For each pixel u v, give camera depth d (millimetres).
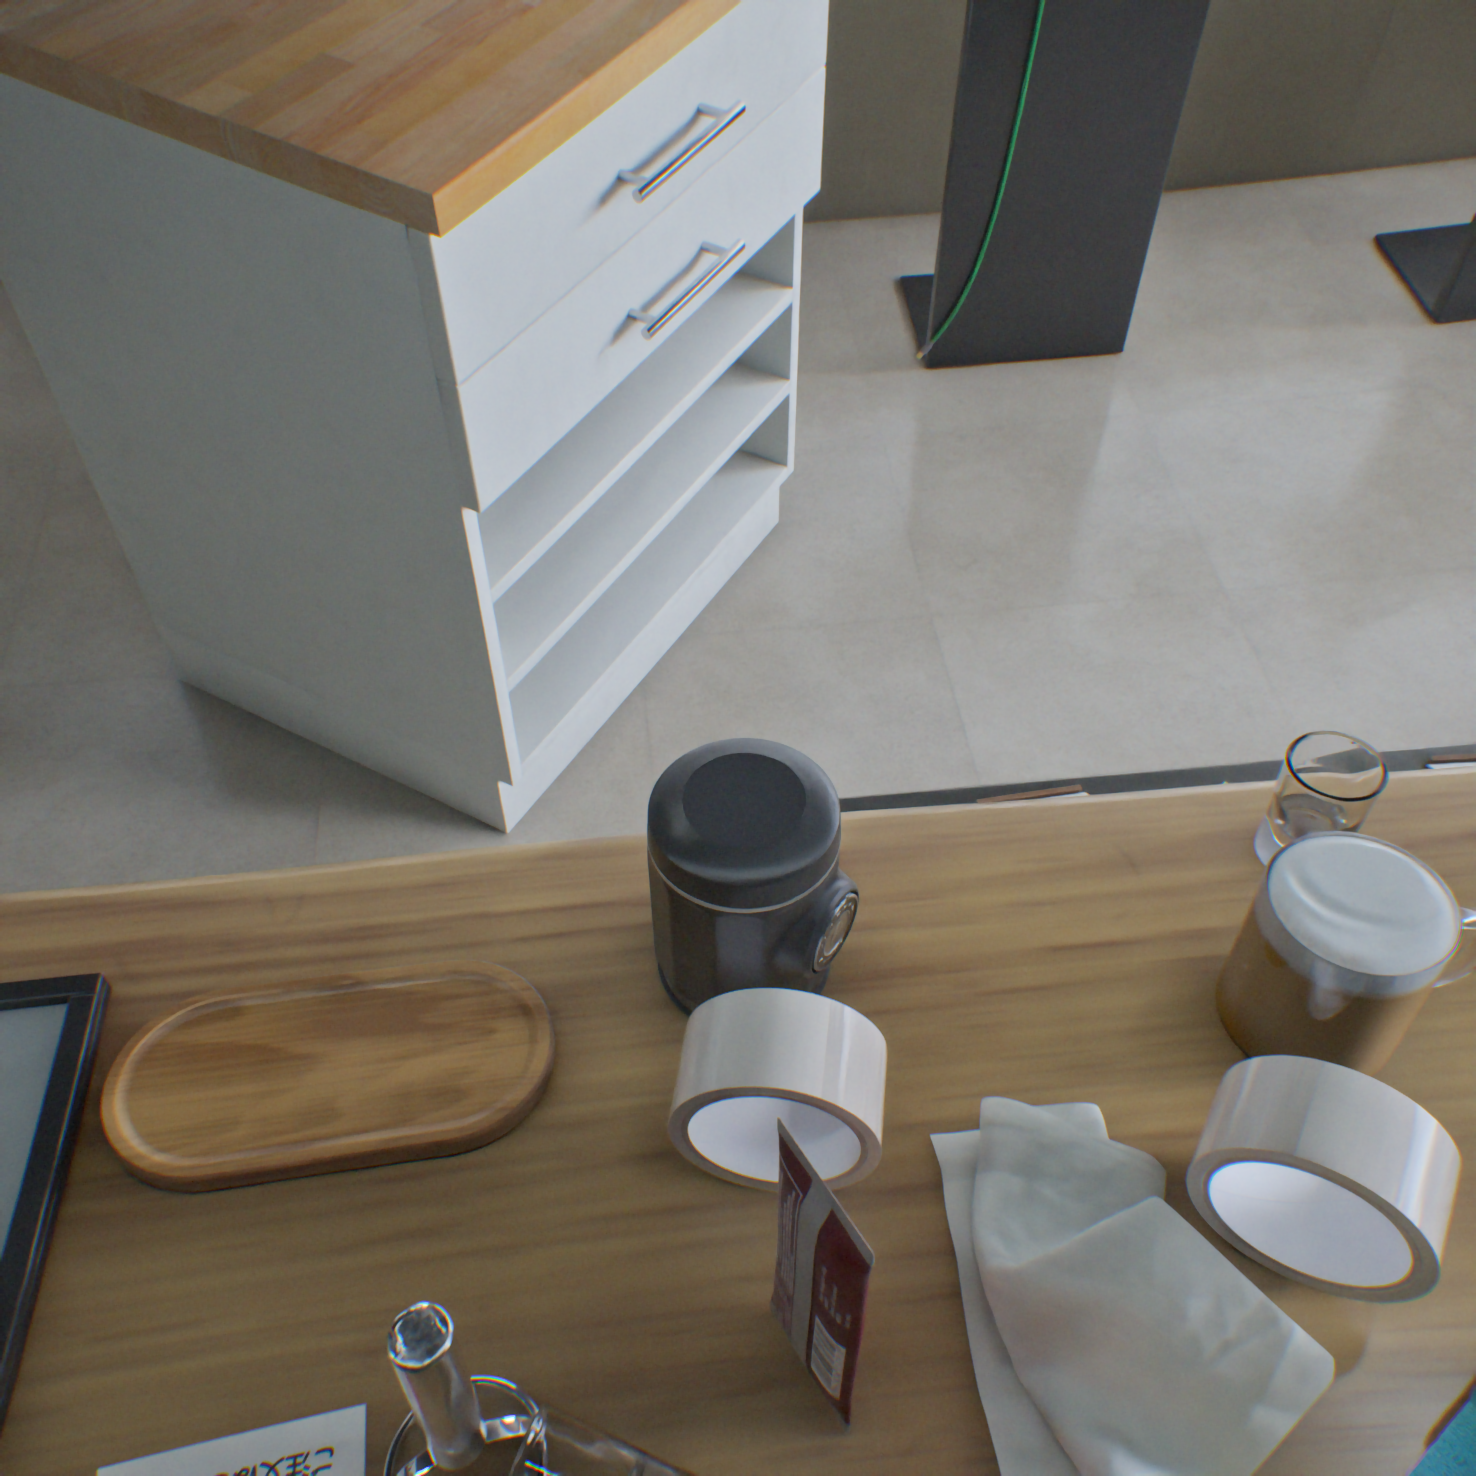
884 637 2295
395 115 1411
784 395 2238
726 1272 669
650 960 776
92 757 2134
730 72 1712
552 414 1641
